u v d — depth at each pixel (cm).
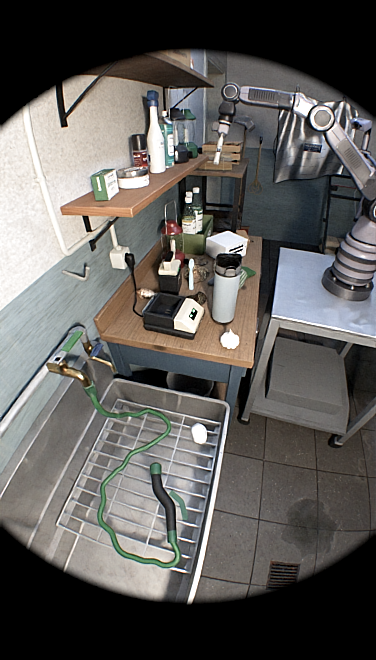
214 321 85.1
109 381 89.4
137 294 96.7
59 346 59.6
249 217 327.3
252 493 116.9
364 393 157.7
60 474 65.9
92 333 79.7
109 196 57.1
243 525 106.3
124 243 90.7
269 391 128.2
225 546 99.8
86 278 60.4
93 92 55.3
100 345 72.2
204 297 95.2
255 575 89.6
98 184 54.3
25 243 48.3
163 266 93.2
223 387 150.4
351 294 89.1
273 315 84.8
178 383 142.9
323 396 122.2
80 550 68.6
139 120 82.3
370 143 229.9
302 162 264.9
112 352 90.1
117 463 91.4
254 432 141.1
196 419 88.3
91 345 71.6
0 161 37.6
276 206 308.7
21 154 41.7
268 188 296.3
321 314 85.1
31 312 53.4
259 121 248.7
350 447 131.5
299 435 138.8
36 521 55.6
